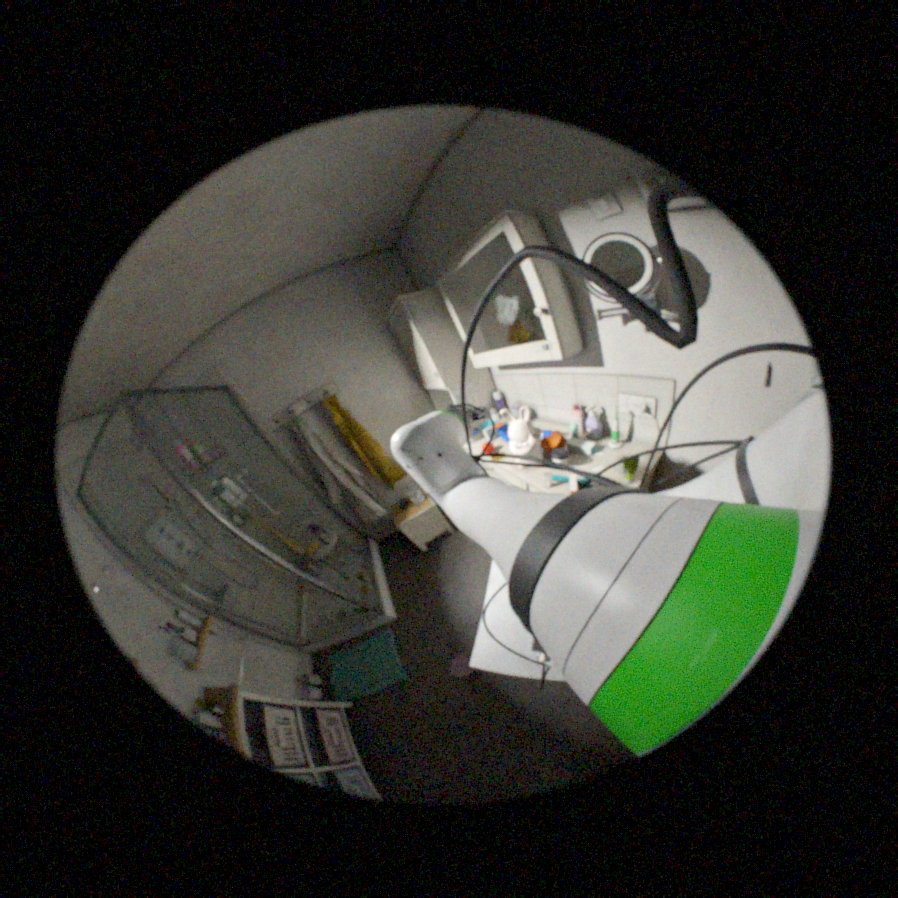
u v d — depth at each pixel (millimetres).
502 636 371
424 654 889
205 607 579
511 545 123
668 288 265
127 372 378
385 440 1612
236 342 906
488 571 1267
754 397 197
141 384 561
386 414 1539
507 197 357
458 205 499
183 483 441
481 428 1305
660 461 599
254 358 1005
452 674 740
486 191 372
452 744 353
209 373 882
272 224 373
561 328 567
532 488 843
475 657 344
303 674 775
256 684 457
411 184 442
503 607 436
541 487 709
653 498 70
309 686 711
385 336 1315
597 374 662
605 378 640
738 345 183
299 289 946
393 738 406
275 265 663
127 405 250
